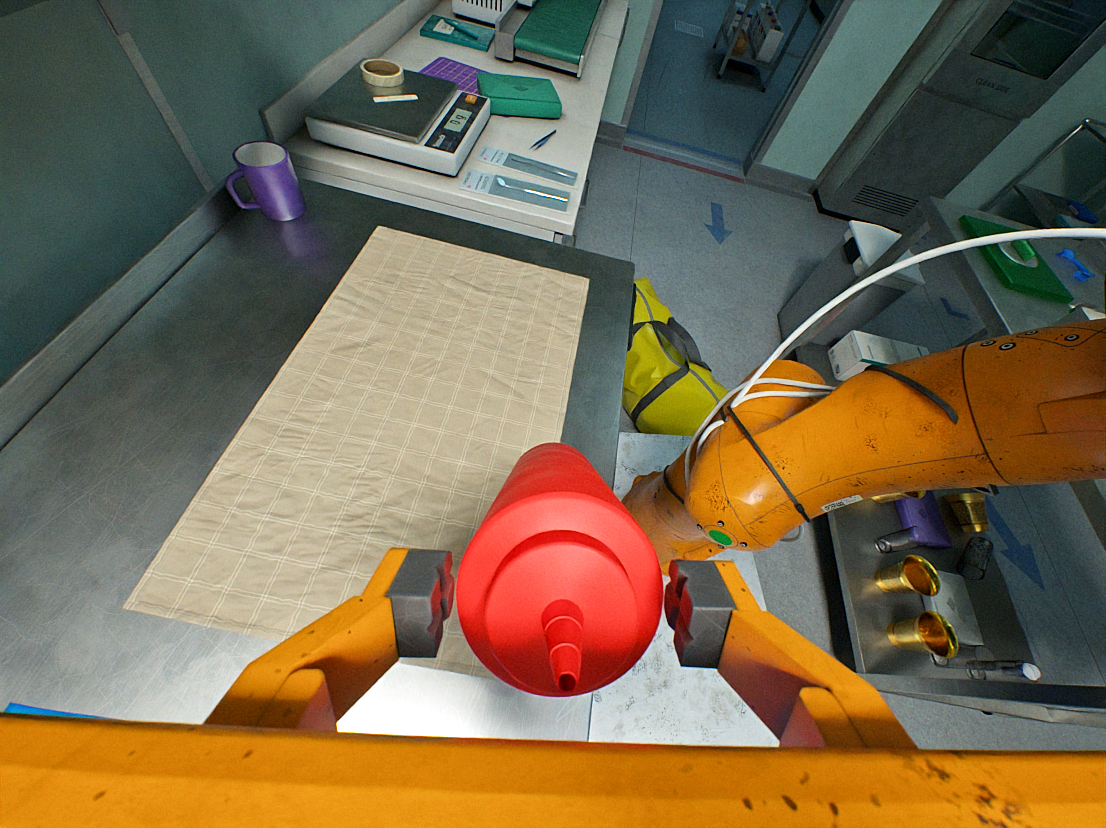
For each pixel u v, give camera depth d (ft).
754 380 1.441
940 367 0.975
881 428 1.038
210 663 1.279
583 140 3.512
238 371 1.803
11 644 1.215
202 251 2.111
